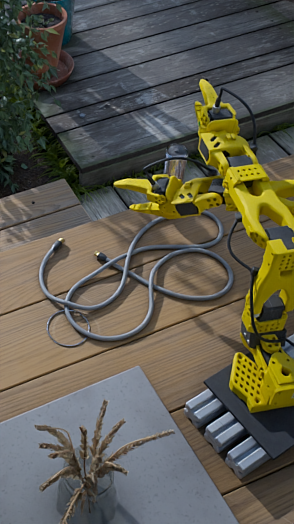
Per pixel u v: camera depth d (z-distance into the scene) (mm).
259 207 954
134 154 2399
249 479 962
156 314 1163
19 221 1728
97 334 1141
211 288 1196
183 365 1093
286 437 965
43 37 2024
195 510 912
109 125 2499
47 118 2547
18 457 974
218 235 1274
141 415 1010
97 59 2799
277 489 950
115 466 795
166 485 937
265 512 929
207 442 1002
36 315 1174
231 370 1042
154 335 1134
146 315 1163
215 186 1074
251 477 963
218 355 1102
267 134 2609
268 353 990
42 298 1199
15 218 1736
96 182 2412
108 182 2411
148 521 905
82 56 2820
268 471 968
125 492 933
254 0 3065
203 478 941
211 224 1301
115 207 2358
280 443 959
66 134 2476
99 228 1308
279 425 977
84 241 1287
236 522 899
